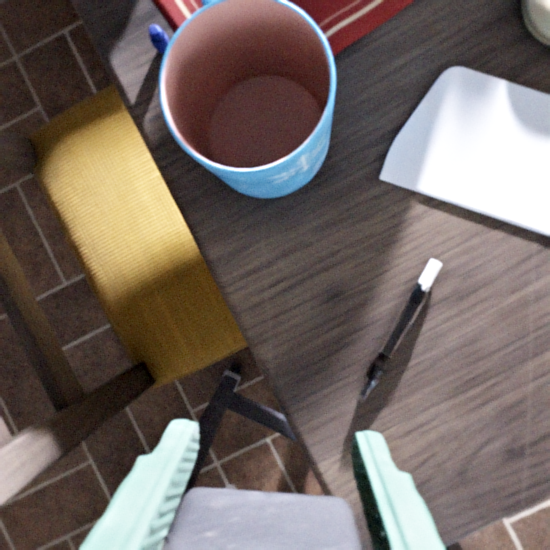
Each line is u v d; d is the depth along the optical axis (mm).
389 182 381
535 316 376
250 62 347
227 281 388
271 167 262
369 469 169
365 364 383
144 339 675
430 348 380
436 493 380
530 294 376
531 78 375
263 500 89
